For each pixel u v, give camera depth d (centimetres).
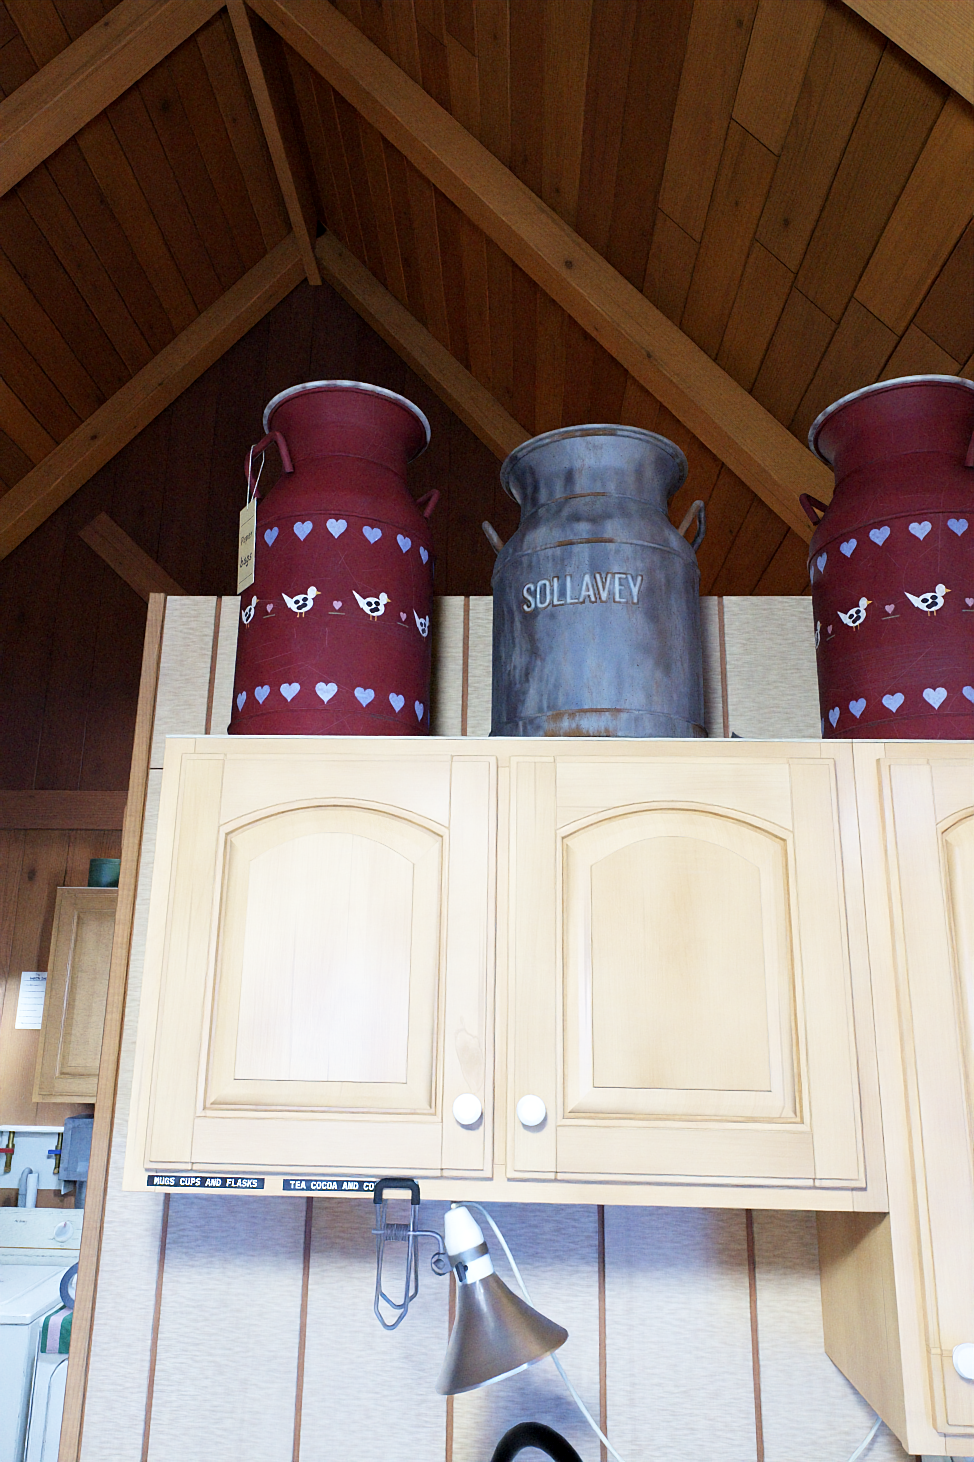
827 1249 131.8
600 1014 113.7
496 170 302.2
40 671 429.3
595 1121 111.1
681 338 285.0
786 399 268.4
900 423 138.7
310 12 320.5
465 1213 110.5
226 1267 138.4
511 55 264.6
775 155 214.2
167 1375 135.3
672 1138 110.0
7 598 438.5
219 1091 113.8
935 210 191.1
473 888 117.7
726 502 332.1
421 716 135.5
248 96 390.4
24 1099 385.3
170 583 427.5
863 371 236.8
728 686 156.3
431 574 143.5
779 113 205.8
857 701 130.5
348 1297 136.8
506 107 282.3
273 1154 111.3
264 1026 114.9
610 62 235.8
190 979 116.4
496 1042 115.2
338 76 321.8
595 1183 111.0
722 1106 111.2
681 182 243.9
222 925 118.9
